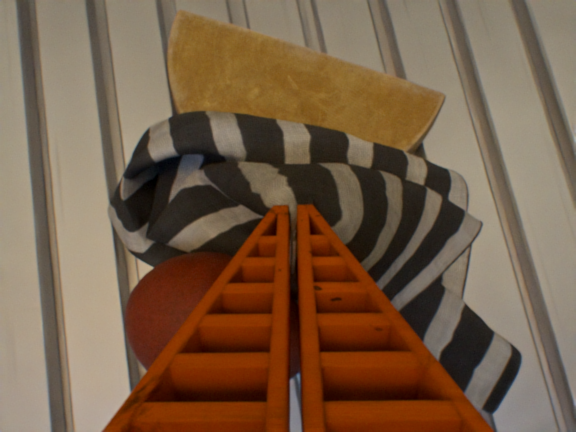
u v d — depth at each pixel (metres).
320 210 0.132
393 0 0.259
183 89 0.222
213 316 0.080
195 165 0.228
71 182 0.241
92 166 0.243
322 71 0.219
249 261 0.097
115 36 0.257
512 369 0.214
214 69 0.222
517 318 0.225
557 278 0.229
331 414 0.061
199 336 0.079
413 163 0.210
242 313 0.089
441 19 0.257
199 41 0.225
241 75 0.221
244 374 0.070
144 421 0.061
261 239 0.105
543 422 0.216
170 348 0.073
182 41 0.226
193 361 0.071
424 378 0.069
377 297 0.084
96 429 0.218
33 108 0.257
